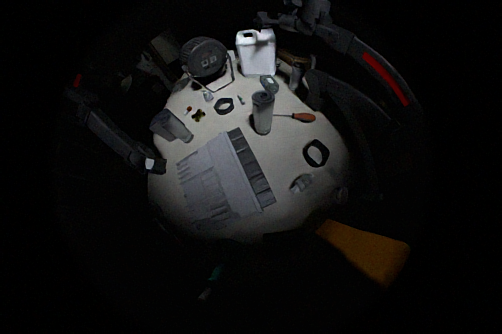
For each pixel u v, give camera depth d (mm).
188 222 223
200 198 211
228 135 214
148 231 802
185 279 606
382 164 98
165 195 258
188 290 478
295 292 417
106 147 508
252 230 193
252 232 192
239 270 165
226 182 190
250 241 187
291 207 191
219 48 184
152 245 739
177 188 255
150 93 1438
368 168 126
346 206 152
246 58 233
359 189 149
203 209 198
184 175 223
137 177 995
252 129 255
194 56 170
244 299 374
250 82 317
